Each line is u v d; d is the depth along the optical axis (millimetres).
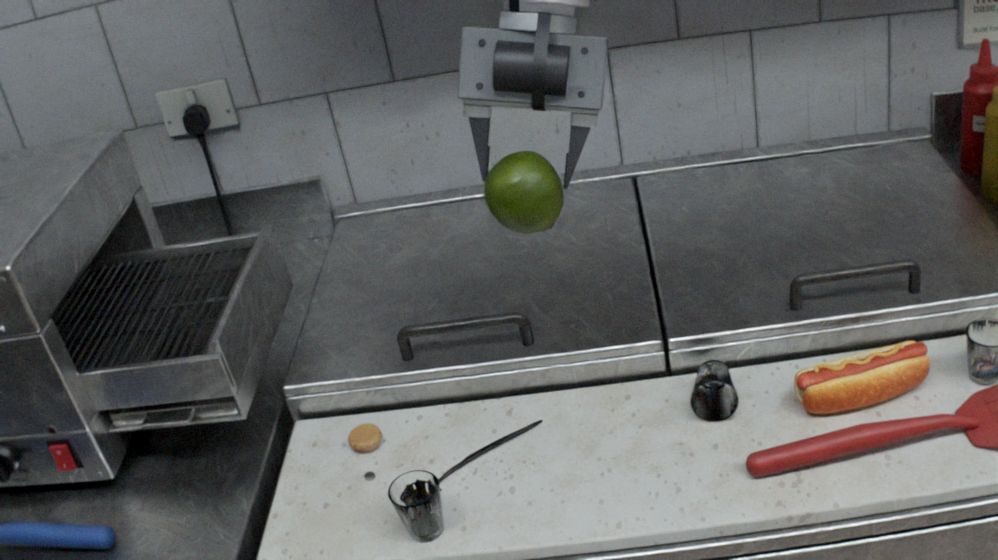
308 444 1113
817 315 1086
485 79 862
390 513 999
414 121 1447
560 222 1357
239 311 1095
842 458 956
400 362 1143
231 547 989
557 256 1284
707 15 1354
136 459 1136
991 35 1349
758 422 1023
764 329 1087
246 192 1493
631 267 1233
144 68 1400
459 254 1329
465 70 862
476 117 890
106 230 1142
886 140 1404
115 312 1160
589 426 1064
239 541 996
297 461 1091
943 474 910
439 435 1091
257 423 1160
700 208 1328
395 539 967
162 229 1528
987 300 1063
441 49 1387
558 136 1457
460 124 1449
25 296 950
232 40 1379
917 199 1257
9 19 1354
